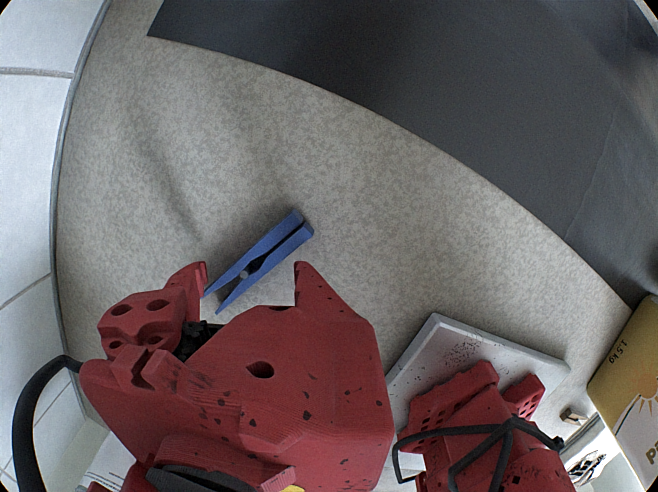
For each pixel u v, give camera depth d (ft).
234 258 0.475
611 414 0.445
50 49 0.242
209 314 0.520
